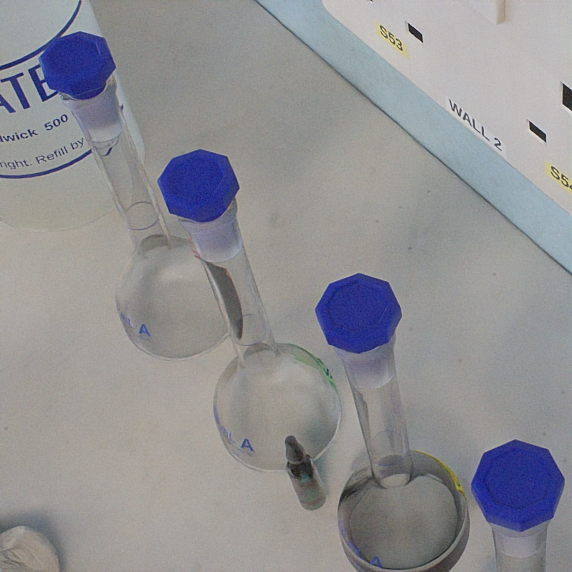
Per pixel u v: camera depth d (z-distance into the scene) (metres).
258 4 0.636
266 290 0.538
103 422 0.506
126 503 0.486
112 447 0.499
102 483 0.491
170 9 0.634
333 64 0.610
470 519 0.478
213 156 0.381
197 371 0.517
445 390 0.509
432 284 0.538
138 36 0.624
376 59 0.567
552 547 0.471
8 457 0.498
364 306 0.350
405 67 0.385
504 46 0.330
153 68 0.612
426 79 0.378
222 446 0.498
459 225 0.554
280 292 0.538
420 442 0.496
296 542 0.475
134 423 0.505
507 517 0.314
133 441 0.501
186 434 0.502
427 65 0.372
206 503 0.485
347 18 0.397
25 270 0.548
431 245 0.549
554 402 0.504
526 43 0.321
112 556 0.474
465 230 0.553
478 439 0.496
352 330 0.346
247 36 0.622
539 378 0.511
